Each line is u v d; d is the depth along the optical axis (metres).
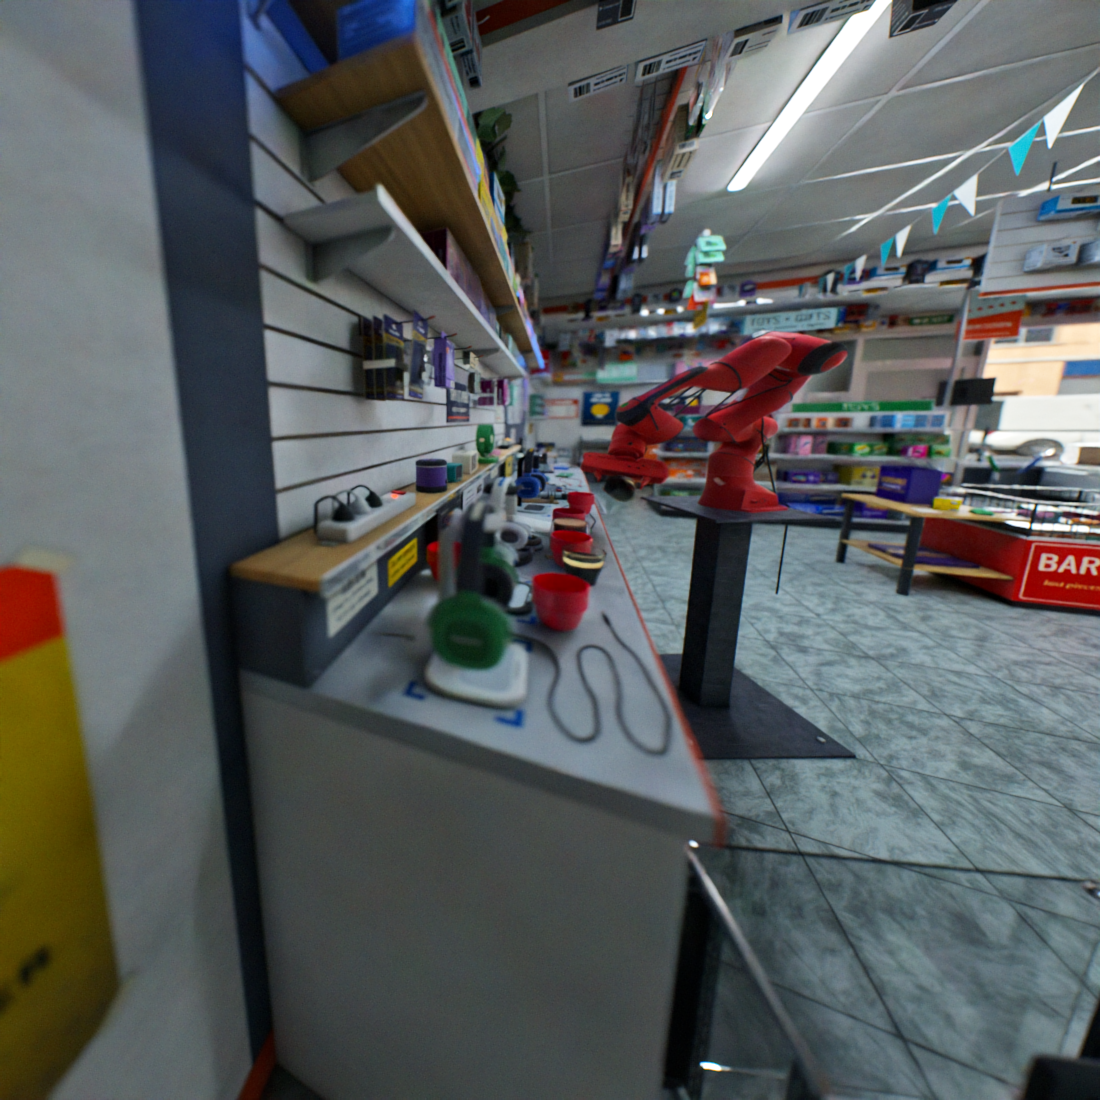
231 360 0.465
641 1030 0.355
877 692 1.385
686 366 5.321
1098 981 0.676
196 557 0.432
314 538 0.574
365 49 0.504
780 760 1.117
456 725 0.397
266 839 0.524
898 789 1.026
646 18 0.989
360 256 0.570
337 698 0.438
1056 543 1.874
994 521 2.081
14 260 0.280
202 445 0.433
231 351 0.465
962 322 3.122
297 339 0.580
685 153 1.457
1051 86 1.424
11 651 0.285
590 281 3.396
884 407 3.368
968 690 1.390
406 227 0.562
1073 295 3.980
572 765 0.349
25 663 0.292
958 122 1.595
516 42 1.047
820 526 3.416
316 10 0.540
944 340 4.693
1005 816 0.954
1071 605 1.887
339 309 0.683
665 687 0.449
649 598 2.126
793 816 0.960
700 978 0.502
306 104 0.517
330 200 0.643
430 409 1.183
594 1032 0.375
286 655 0.455
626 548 2.944
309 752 0.466
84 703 0.334
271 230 0.519
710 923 0.483
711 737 1.189
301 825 0.492
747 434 1.166
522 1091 0.421
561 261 2.957
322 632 0.475
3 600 0.280
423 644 0.541
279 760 0.489
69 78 0.305
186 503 0.418
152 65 0.364
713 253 2.316
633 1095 0.369
